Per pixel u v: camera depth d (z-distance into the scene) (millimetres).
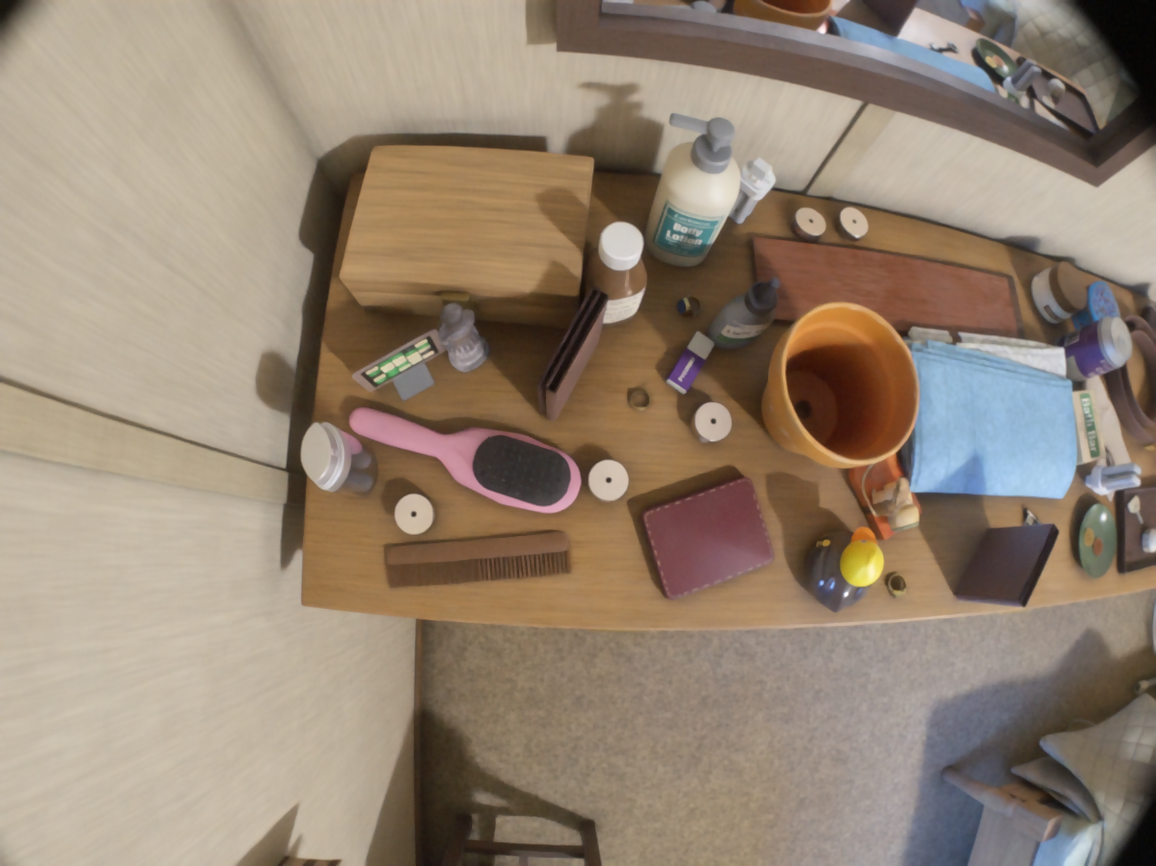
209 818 425
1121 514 585
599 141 608
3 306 222
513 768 1373
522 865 1194
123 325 340
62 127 234
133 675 351
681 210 521
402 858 1149
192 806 401
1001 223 615
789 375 608
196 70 358
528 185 551
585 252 636
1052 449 565
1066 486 572
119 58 264
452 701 1395
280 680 620
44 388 266
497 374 620
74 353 291
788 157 593
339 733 812
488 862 1338
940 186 578
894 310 620
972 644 1394
